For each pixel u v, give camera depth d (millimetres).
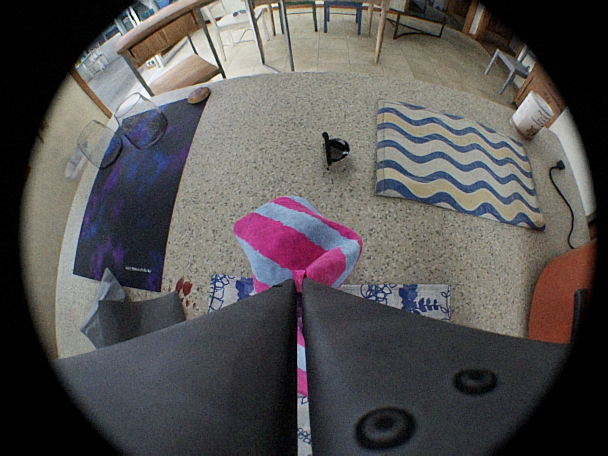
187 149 361
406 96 371
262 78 407
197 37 2238
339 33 1928
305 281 87
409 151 327
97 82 2485
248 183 330
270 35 1994
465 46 1920
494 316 248
